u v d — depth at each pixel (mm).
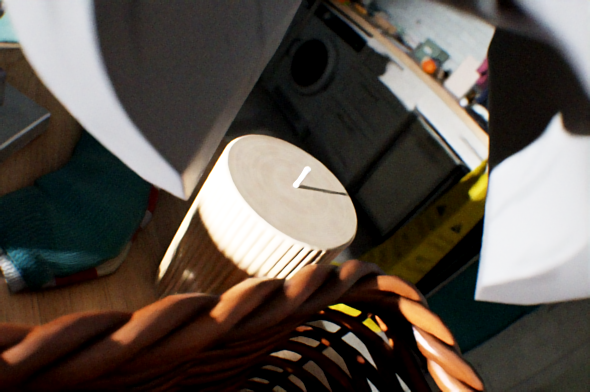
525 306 1178
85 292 169
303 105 2499
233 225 139
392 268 1409
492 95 77
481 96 1659
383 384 129
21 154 197
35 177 194
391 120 1945
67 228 167
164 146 52
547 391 1635
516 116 60
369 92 2001
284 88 2647
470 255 1783
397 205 1999
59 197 176
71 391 71
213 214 145
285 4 80
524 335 1355
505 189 58
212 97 62
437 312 1483
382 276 115
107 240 177
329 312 124
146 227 224
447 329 114
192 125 58
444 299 1461
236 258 144
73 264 157
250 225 134
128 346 58
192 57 52
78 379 50
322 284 102
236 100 81
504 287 54
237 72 68
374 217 2122
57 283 157
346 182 2182
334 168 2317
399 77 1906
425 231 1338
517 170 55
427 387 113
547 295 53
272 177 155
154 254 213
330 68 2263
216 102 64
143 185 215
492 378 1445
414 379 116
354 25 2159
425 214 1385
